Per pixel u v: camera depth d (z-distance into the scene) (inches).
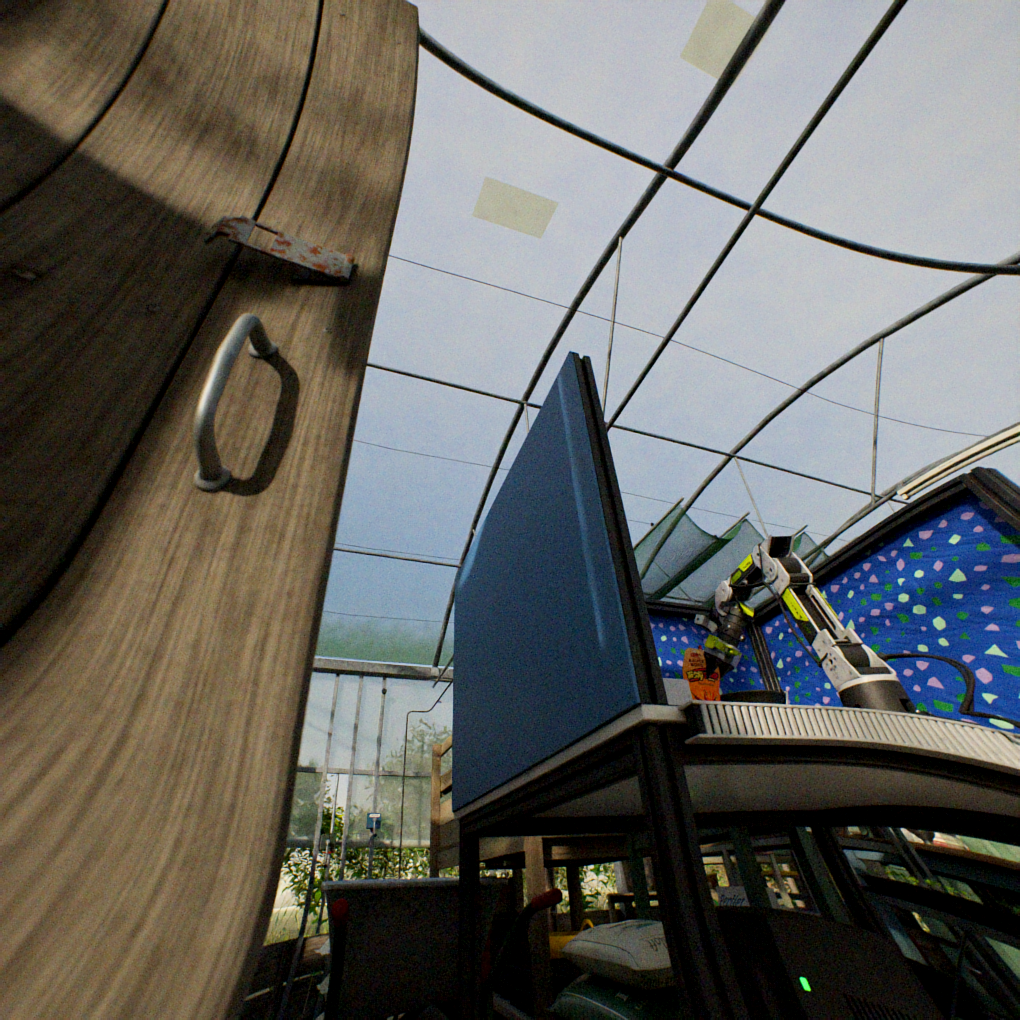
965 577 54.26
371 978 59.83
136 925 7.65
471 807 46.70
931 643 55.88
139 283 15.97
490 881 66.22
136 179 19.07
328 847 173.73
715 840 82.77
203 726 9.06
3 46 20.67
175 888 7.82
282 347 15.33
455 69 81.63
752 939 36.97
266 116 24.46
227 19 27.91
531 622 38.98
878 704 32.66
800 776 41.35
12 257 15.34
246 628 10.25
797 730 25.14
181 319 15.37
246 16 28.79
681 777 23.43
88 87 21.19
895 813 56.11
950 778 30.18
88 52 22.36
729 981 19.55
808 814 62.73
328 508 12.24
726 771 36.96
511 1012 86.80
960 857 156.25
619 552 29.65
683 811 22.51
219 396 11.69
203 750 8.84
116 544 10.79
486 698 46.69
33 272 15.20
